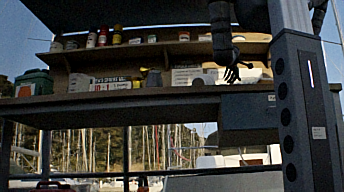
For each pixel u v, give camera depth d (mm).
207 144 6824
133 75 1659
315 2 1069
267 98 1128
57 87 1582
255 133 1197
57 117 1257
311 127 660
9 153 1196
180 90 1083
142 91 1063
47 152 1502
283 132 703
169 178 2653
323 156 657
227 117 1091
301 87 676
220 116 1190
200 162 3388
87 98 1031
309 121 661
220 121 1210
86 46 1553
